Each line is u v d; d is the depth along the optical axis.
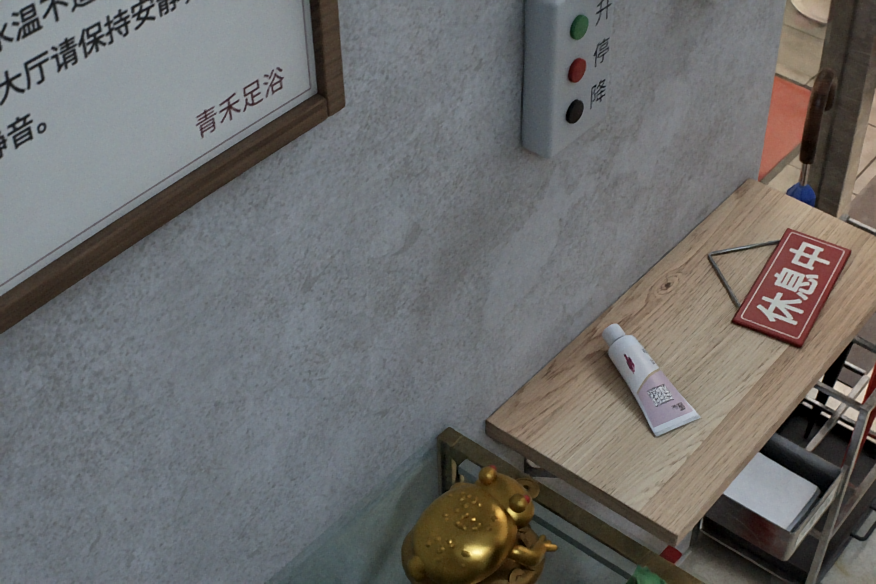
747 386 1.384
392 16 0.942
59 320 0.813
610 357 1.398
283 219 0.949
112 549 0.959
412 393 1.214
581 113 1.147
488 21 1.041
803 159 1.857
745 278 1.512
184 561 1.042
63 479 0.882
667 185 1.463
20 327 0.788
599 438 1.336
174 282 0.885
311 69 0.882
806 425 2.482
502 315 1.287
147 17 0.745
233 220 0.905
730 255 1.542
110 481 0.923
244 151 0.852
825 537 2.071
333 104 0.902
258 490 1.082
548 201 1.257
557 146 1.148
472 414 1.332
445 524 1.102
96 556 0.948
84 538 0.927
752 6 1.435
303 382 1.064
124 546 0.970
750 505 1.939
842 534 2.285
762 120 1.610
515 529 1.107
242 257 0.931
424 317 1.170
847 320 1.456
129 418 0.910
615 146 1.318
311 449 1.119
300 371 1.054
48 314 0.803
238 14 0.803
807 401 2.311
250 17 0.813
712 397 1.374
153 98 0.779
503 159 1.156
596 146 1.285
